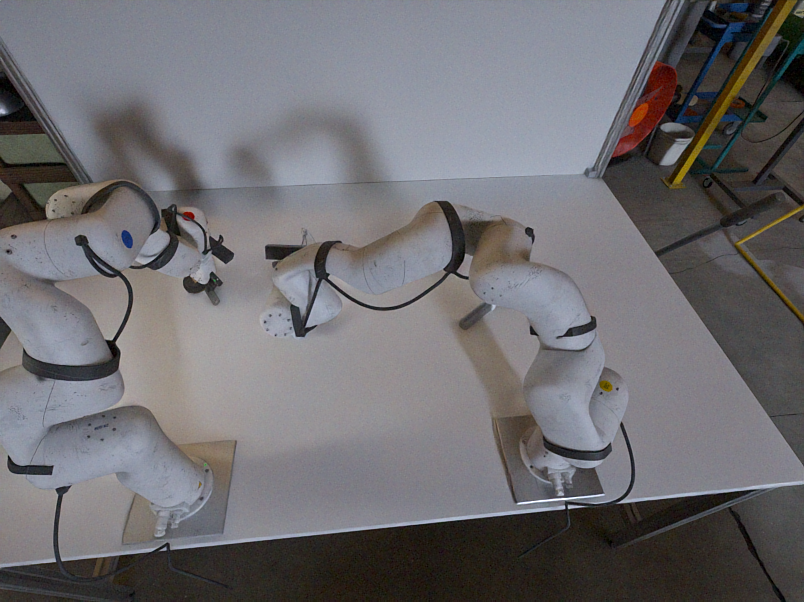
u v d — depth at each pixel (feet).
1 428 1.801
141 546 2.622
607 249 4.438
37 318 1.712
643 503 5.659
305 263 2.242
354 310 3.850
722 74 14.681
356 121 4.505
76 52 3.758
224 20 3.678
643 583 5.080
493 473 2.946
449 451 3.039
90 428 2.005
